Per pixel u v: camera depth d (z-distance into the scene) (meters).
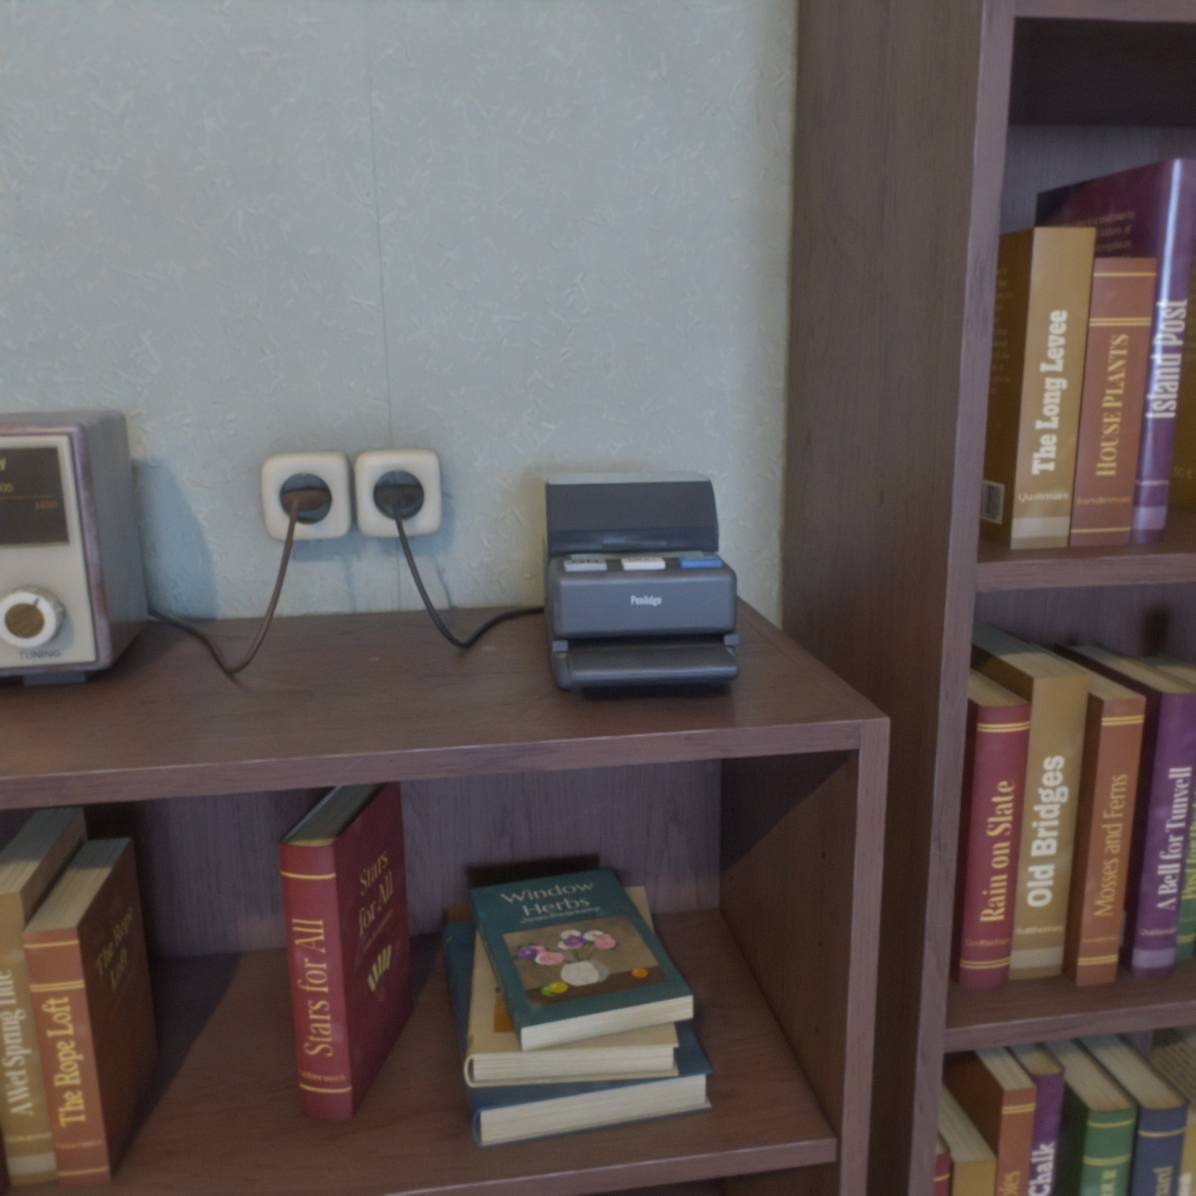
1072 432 0.668
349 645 0.789
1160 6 0.582
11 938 0.627
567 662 0.647
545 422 0.887
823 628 0.841
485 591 0.911
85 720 0.637
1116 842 0.734
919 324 0.652
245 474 0.860
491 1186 0.660
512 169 0.840
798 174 0.849
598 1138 0.694
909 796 0.698
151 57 0.785
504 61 0.821
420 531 0.850
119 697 0.678
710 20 0.837
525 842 0.934
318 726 0.622
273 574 0.881
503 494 0.895
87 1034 0.639
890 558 0.710
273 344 0.841
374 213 0.831
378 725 0.622
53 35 0.772
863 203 0.726
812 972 0.728
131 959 0.724
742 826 0.885
